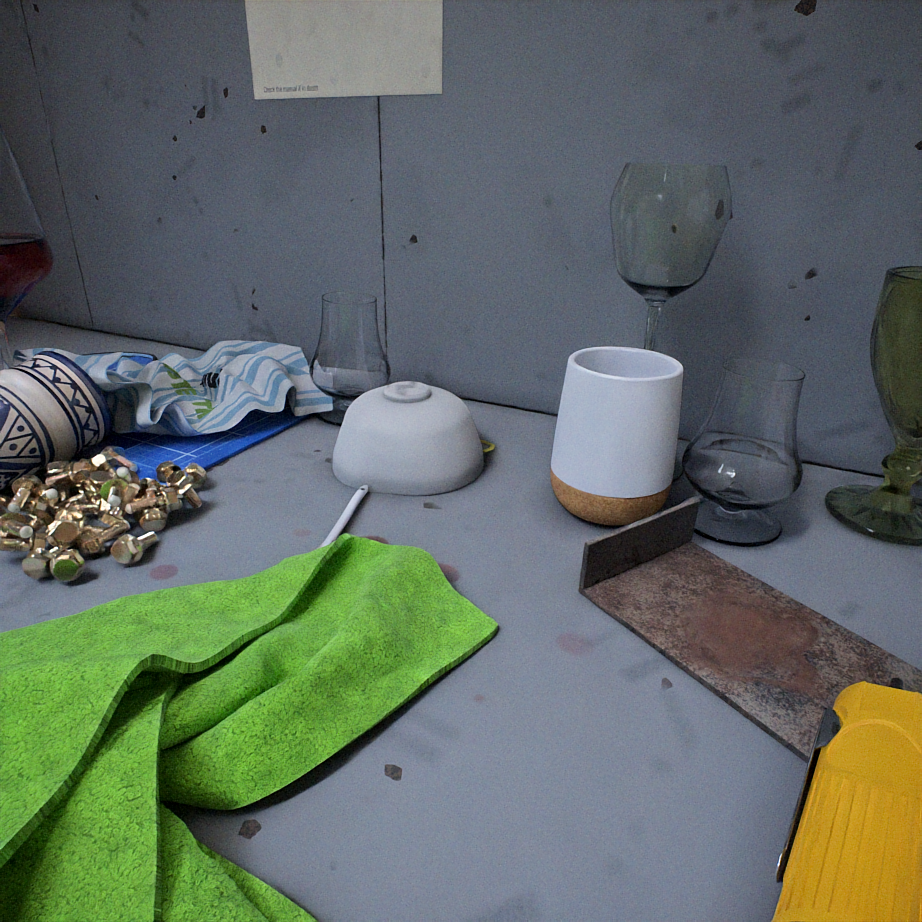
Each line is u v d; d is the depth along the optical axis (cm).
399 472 45.2
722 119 45.8
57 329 87.3
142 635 28.3
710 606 34.4
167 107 67.3
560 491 42.2
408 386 48.4
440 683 29.6
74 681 22.3
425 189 58.0
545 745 26.5
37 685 22.3
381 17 53.7
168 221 73.5
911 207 42.9
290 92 60.2
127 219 76.3
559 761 25.8
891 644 32.4
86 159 75.5
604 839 22.8
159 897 18.5
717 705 28.6
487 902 20.8
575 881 21.4
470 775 25.1
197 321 77.6
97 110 71.8
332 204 62.9
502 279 58.1
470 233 57.7
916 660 31.4
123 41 66.5
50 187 80.2
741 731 27.3
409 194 58.9
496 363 61.7
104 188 76.0
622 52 47.0
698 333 52.3
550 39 48.7
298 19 57.0
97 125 72.6
